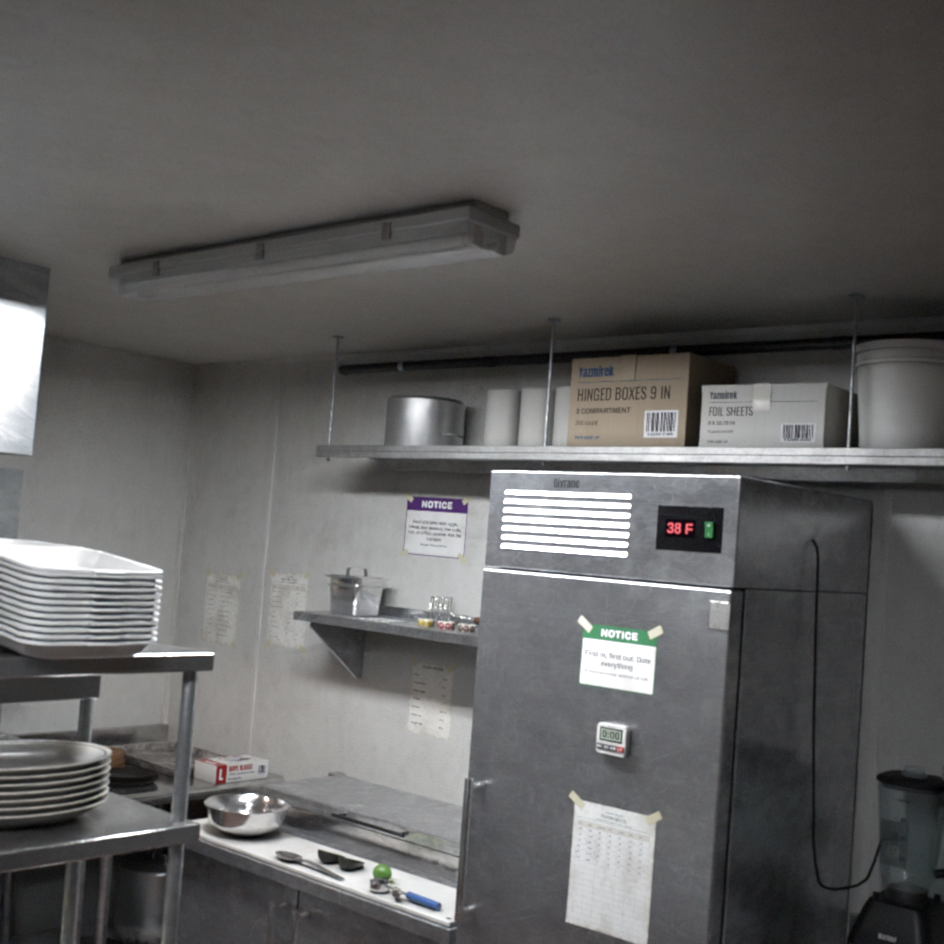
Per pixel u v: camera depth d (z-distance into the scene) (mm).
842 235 2369
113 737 4728
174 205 2524
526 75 1687
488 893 2862
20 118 2027
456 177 2188
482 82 1725
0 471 4382
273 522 4625
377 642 4204
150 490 4883
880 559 3066
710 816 2503
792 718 2753
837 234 2365
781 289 2875
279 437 4649
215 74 1768
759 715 2626
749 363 3365
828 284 2786
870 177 2006
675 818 2556
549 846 2760
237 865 3461
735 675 2538
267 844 3549
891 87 1625
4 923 4308
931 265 2541
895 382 2805
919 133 1787
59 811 1853
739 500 2538
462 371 4064
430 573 4072
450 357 4105
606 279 2914
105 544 4728
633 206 2285
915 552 3012
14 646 1723
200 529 4918
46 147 2180
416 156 2084
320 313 3653
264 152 2123
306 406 4563
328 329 3931
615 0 1434
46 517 4530
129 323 4102
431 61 1662
